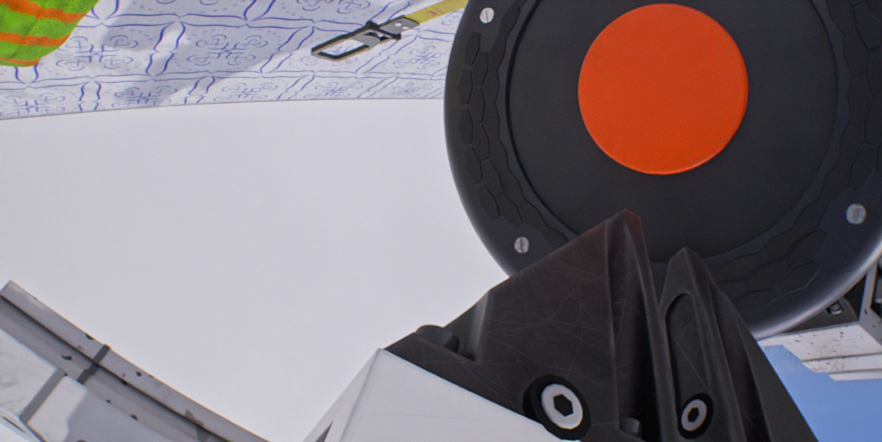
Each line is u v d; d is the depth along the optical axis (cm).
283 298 56.5
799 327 17.2
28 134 40.9
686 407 8.0
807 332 16.8
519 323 6.3
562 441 5.1
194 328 49.5
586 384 6.1
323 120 63.1
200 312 50.2
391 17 43.2
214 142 53.8
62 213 42.4
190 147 51.9
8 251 38.6
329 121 63.7
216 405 49.5
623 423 6.1
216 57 42.2
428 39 50.5
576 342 6.6
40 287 40.1
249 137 56.6
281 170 58.6
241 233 54.5
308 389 56.6
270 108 58.7
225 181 54.1
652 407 6.5
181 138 51.4
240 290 53.4
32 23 22.2
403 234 68.5
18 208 39.7
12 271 38.6
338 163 63.7
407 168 70.5
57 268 41.5
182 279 49.5
